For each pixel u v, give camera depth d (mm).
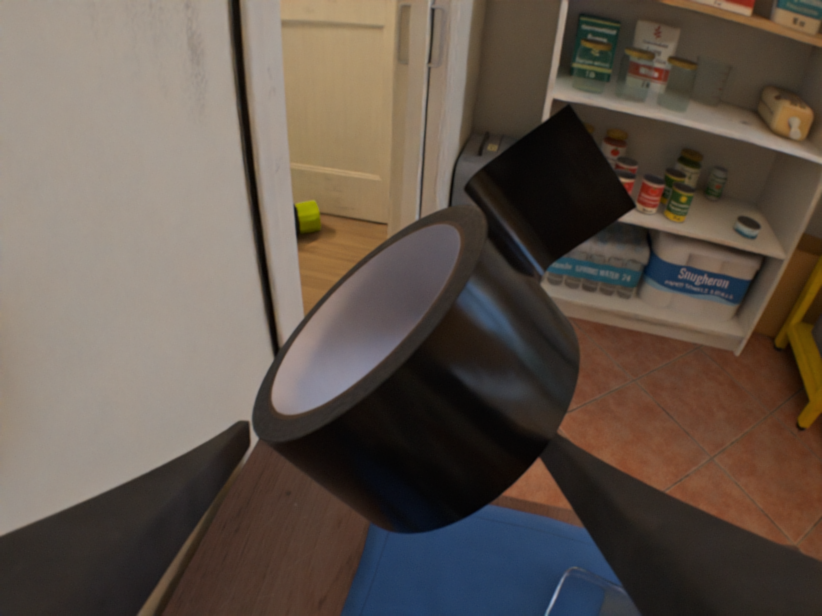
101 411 323
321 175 2250
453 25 1149
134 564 79
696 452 1457
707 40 1511
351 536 460
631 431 1515
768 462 1426
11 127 210
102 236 297
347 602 411
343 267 2073
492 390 128
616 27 1474
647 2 1497
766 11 1387
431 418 123
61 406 284
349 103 2024
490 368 127
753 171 1732
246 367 535
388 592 420
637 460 1434
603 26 1482
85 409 307
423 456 127
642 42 1489
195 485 110
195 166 377
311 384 185
